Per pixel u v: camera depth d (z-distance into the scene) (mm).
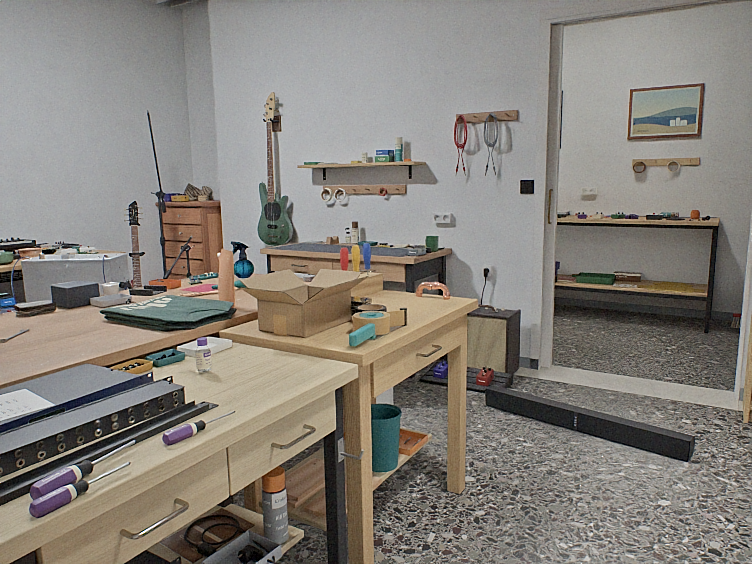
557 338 4419
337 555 1541
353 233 4162
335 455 1490
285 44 4331
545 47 3372
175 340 1659
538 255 3586
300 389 1318
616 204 5198
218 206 4958
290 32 4291
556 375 3587
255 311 1938
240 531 1624
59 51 4276
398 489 2299
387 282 4197
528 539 1965
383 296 2255
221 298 1996
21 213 4136
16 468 957
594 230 5331
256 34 4456
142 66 4878
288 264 3944
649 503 2168
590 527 2026
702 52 4680
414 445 2216
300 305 1655
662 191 4991
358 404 1576
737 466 2430
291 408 1270
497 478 2370
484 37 3558
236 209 4851
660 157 4957
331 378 1393
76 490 866
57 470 953
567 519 2077
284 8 4285
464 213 3807
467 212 3795
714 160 4756
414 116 3882
